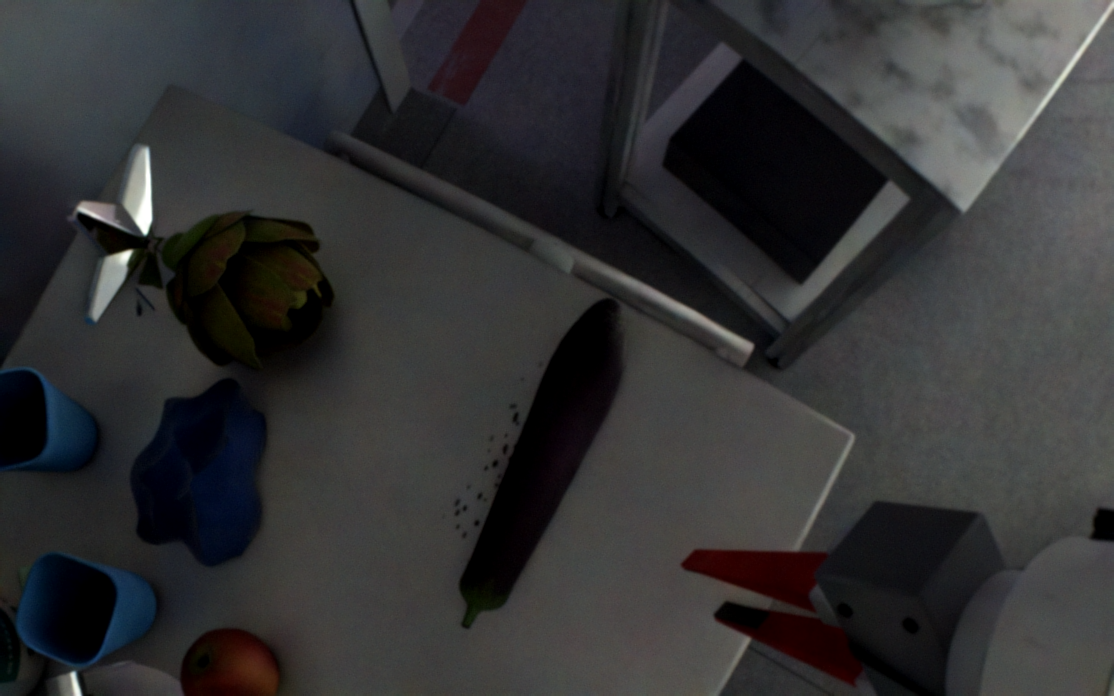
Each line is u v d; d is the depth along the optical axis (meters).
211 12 1.026
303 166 0.743
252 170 0.750
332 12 1.273
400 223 0.727
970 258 1.482
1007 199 1.475
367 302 0.727
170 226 0.715
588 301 0.700
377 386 0.721
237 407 0.715
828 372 1.516
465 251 0.717
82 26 0.854
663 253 1.575
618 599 0.682
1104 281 1.434
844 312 1.164
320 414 0.727
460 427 0.709
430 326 0.718
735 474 0.674
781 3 0.831
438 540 0.706
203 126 0.760
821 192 1.295
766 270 1.399
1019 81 0.786
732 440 0.676
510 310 0.709
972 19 0.797
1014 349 1.460
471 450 0.707
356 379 0.724
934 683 0.319
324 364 0.729
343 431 0.723
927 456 1.477
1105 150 1.443
